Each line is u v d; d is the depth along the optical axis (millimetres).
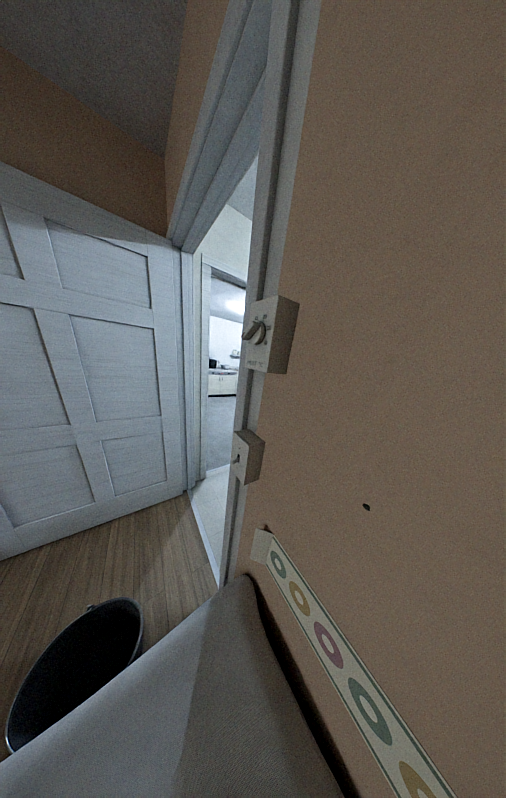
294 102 207
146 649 710
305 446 248
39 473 878
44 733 242
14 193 564
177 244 855
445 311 123
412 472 148
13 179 555
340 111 166
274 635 382
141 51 502
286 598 326
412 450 147
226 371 4489
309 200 203
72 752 228
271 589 372
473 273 111
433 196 122
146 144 738
